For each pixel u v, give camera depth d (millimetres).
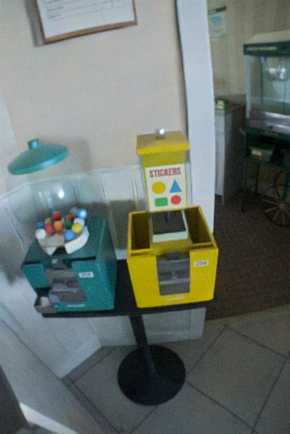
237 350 1105
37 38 479
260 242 1773
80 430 494
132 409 922
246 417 814
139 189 725
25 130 617
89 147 655
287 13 1390
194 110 587
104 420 883
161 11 456
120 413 908
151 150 410
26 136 627
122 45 505
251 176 2382
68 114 601
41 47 493
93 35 487
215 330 1236
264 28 1525
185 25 463
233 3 1572
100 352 1210
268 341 1104
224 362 1064
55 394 603
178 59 526
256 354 1059
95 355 1195
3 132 596
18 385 349
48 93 565
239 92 2009
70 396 865
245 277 1517
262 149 1752
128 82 560
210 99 569
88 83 557
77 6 423
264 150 1744
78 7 424
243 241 1815
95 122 617
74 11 429
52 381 767
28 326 853
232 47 1794
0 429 243
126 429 843
